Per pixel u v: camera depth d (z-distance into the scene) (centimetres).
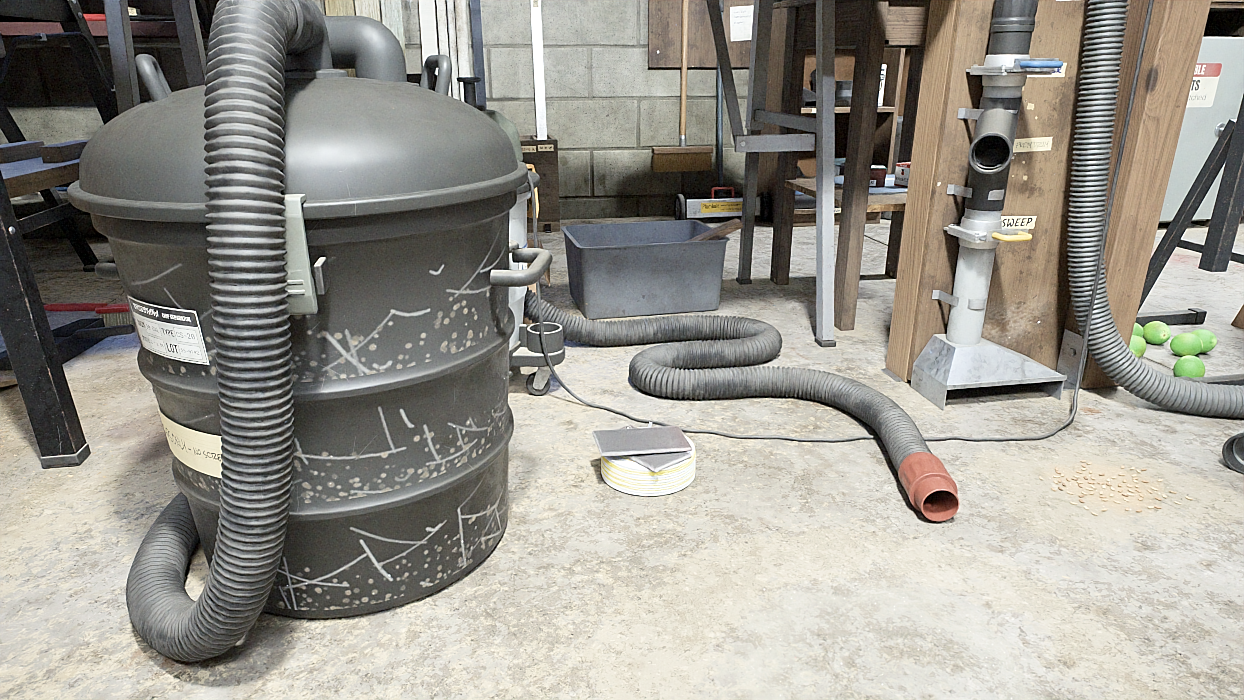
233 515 75.0
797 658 90.4
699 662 89.9
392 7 295.7
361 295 81.7
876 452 138.1
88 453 137.1
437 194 80.6
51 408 131.6
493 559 108.6
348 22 102.4
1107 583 103.3
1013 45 136.4
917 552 109.9
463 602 100.0
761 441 142.2
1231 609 98.3
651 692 85.6
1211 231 174.6
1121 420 150.1
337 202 75.2
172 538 103.8
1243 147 166.1
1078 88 149.6
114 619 97.1
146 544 101.6
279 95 68.3
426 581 99.1
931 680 87.2
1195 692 85.4
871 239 303.6
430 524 96.5
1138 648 91.8
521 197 144.5
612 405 157.3
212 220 66.3
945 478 117.3
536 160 308.1
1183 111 145.4
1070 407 155.8
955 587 102.6
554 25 315.6
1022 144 151.5
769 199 333.2
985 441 142.0
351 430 86.7
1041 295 164.1
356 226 78.0
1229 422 149.2
